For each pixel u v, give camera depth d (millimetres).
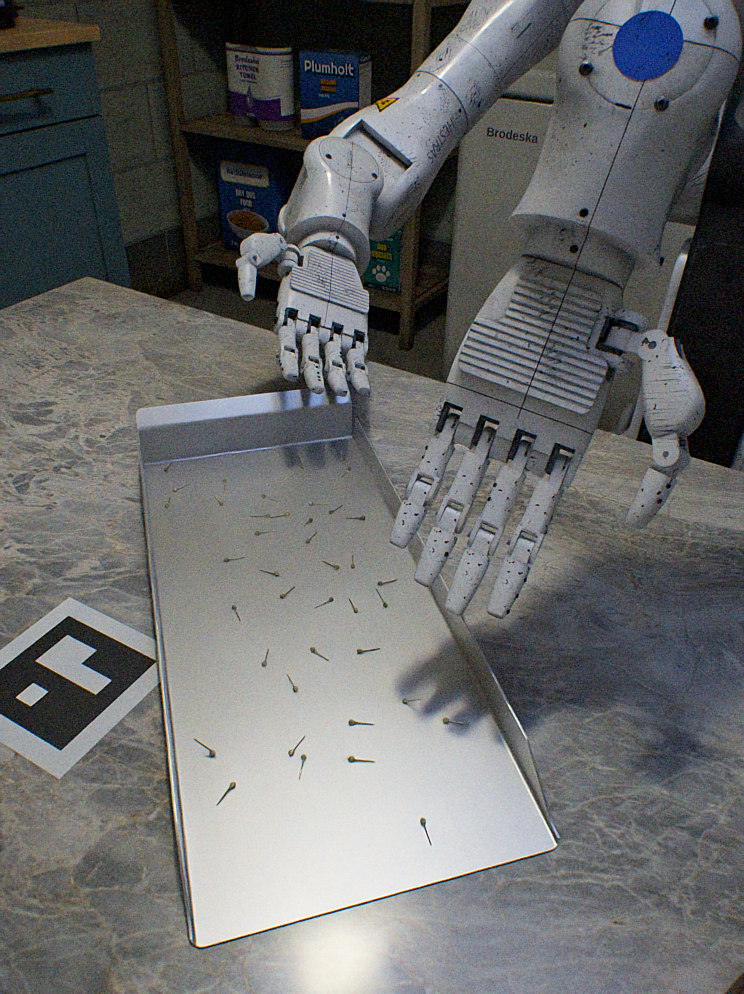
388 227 800
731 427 888
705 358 875
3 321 826
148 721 423
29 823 374
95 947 330
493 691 424
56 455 626
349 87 2270
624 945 335
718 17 334
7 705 429
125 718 424
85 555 530
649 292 1821
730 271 834
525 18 786
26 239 1812
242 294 606
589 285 384
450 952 332
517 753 404
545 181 369
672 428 356
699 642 478
